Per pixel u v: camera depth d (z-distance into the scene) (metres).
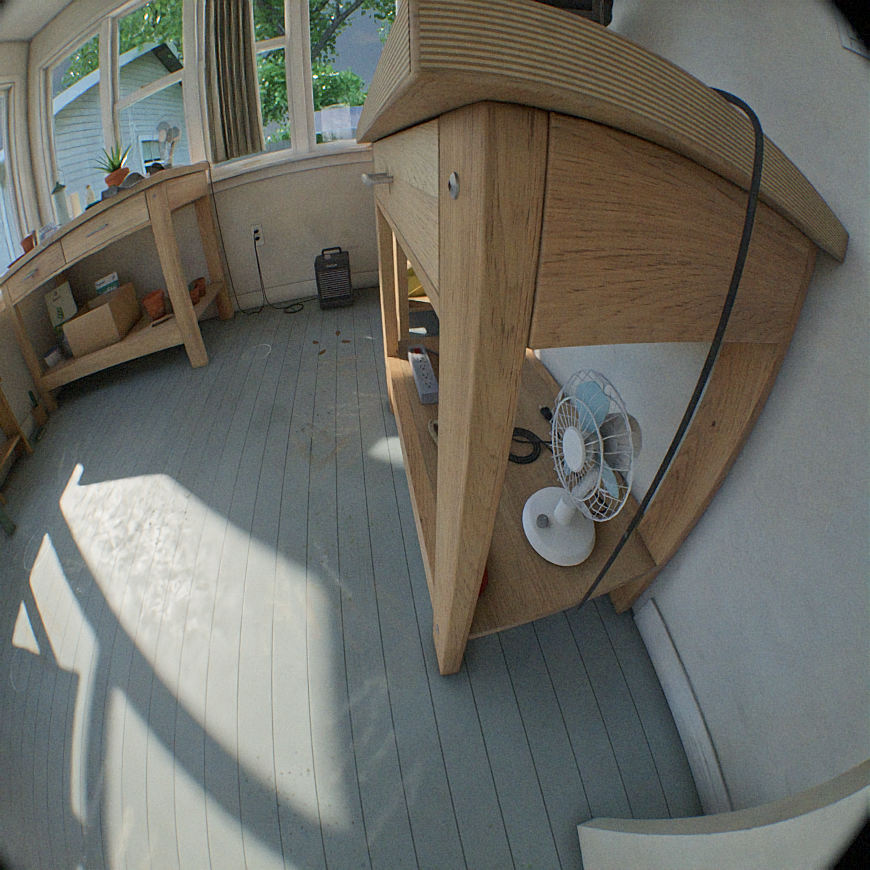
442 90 0.107
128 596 0.691
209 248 1.609
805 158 0.149
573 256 0.177
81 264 1.419
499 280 0.180
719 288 0.202
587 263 0.181
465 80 0.090
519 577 0.562
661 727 0.472
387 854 0.371
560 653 0.634
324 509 0.924
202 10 0.840
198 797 0.394
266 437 1.131
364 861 0.358
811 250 0.182
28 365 1.134
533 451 0.762
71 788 0.269
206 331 1.793
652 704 0.514
